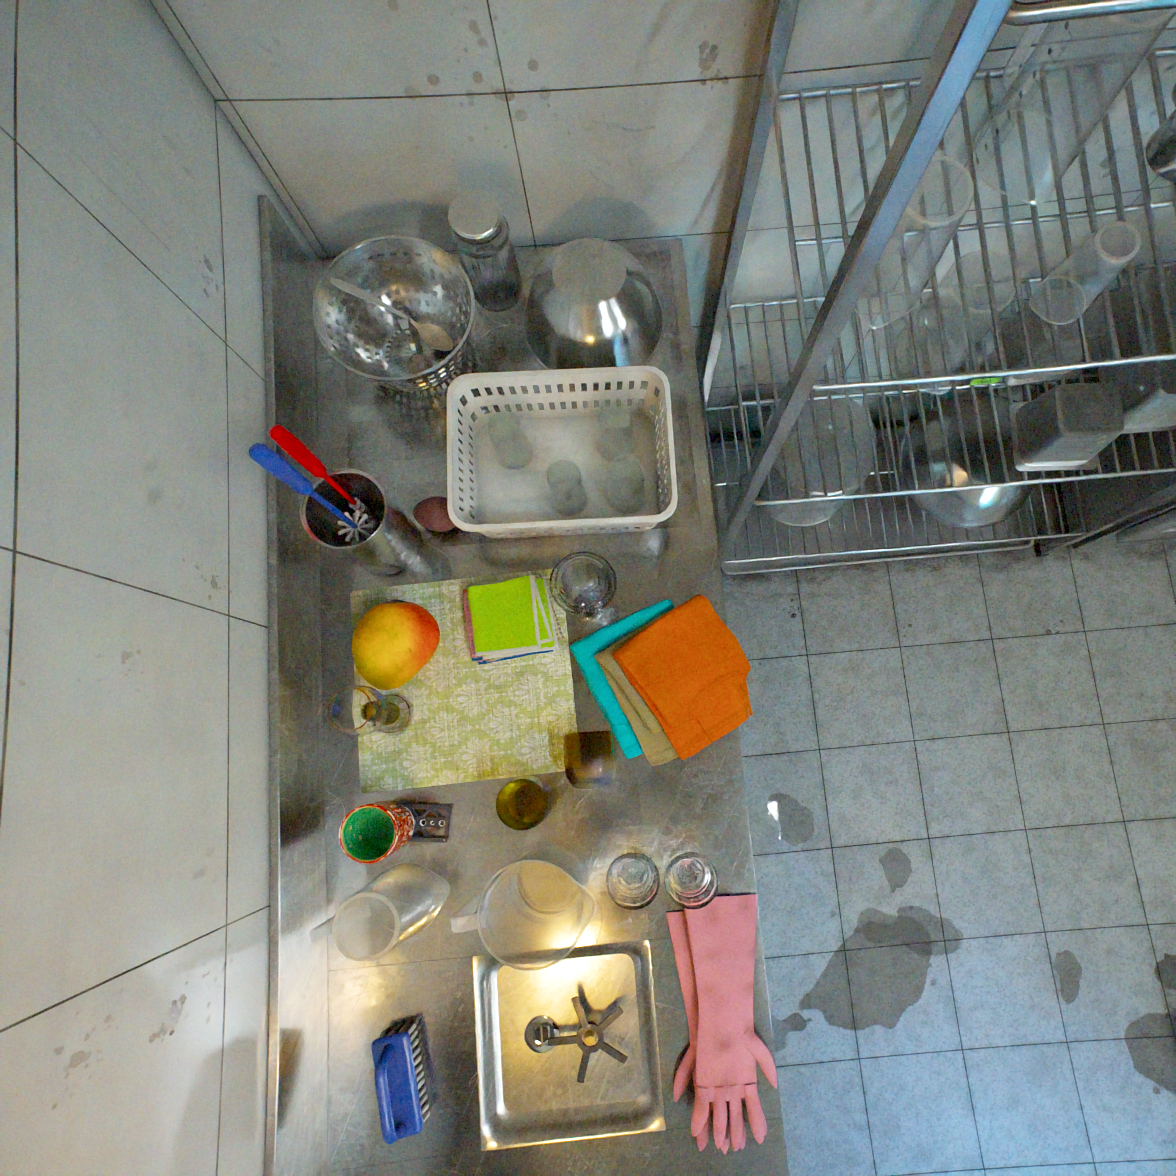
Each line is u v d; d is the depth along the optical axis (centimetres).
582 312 91.4
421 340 101.5
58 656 52.3
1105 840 169.8
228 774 71.9
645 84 85.4
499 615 91.8
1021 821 170.3
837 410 143.7
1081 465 120.9
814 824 169.5
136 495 62.1
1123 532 157.8
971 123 96.0
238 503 78.5
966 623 177.9
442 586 95.5
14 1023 47.2
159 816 61.3
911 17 81.5
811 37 82.2
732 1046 84.2
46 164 57.3
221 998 68.0
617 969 91.1
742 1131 84.2
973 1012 163.2
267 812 78.8
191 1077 63.3
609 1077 89.0
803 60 84.7
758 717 173.5
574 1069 89.1
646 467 98.6
